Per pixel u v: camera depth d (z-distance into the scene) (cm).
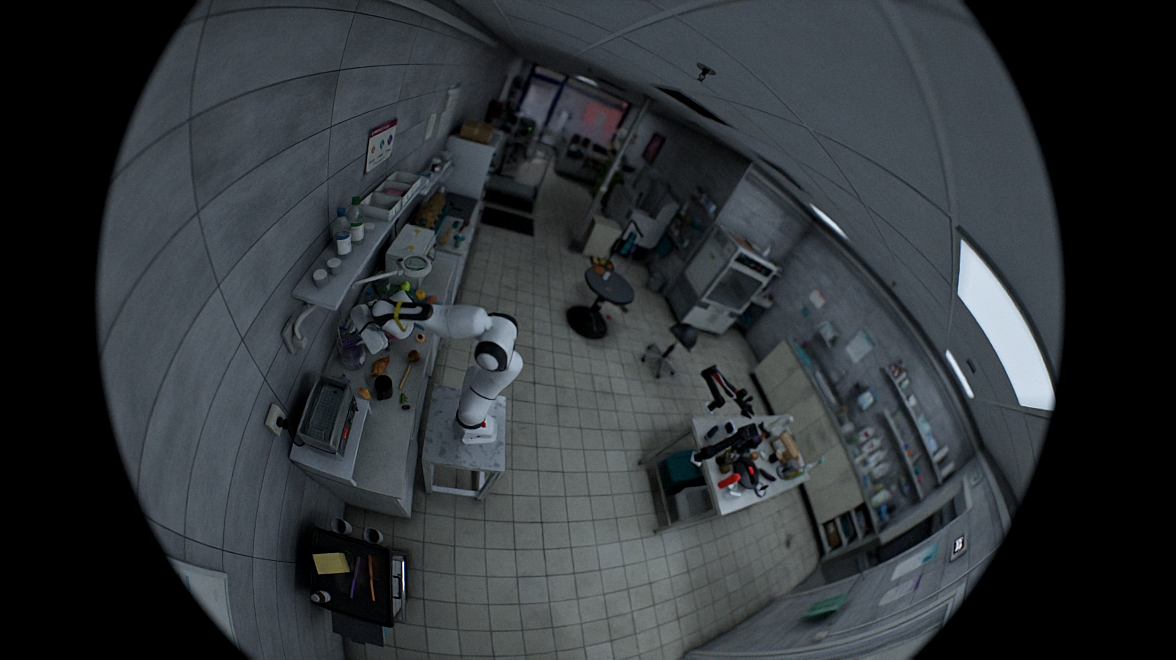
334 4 31.6
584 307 373.0
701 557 185.8
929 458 144.7
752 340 499.3
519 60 567.2
